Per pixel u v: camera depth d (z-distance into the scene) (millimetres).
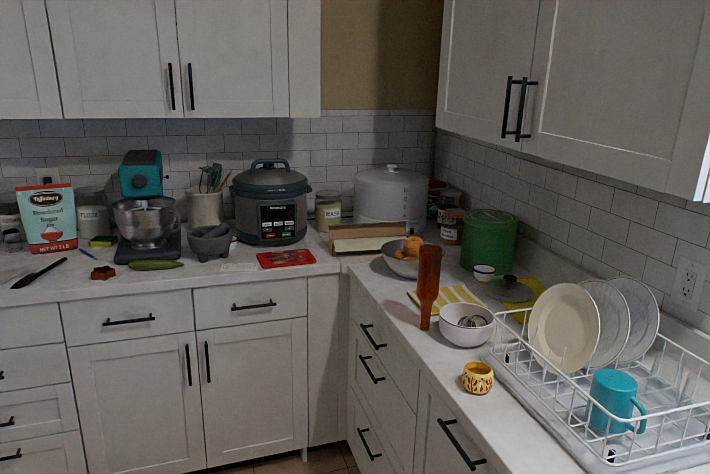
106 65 1730
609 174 1073
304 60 1919
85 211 2002
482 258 1801
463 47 1601
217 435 1970
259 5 1819
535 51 1266
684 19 898
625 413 989
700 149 880
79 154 2073
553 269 1742
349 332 2004
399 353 1496
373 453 1841
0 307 1571
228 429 1987
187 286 1732
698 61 871
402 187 2570
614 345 1143
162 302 1740
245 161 2287
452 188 2413
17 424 1724
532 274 1834
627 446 1016
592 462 972
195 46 1789
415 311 1539
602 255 1550
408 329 1436
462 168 2310
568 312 1194
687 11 892
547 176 1760
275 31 1854
